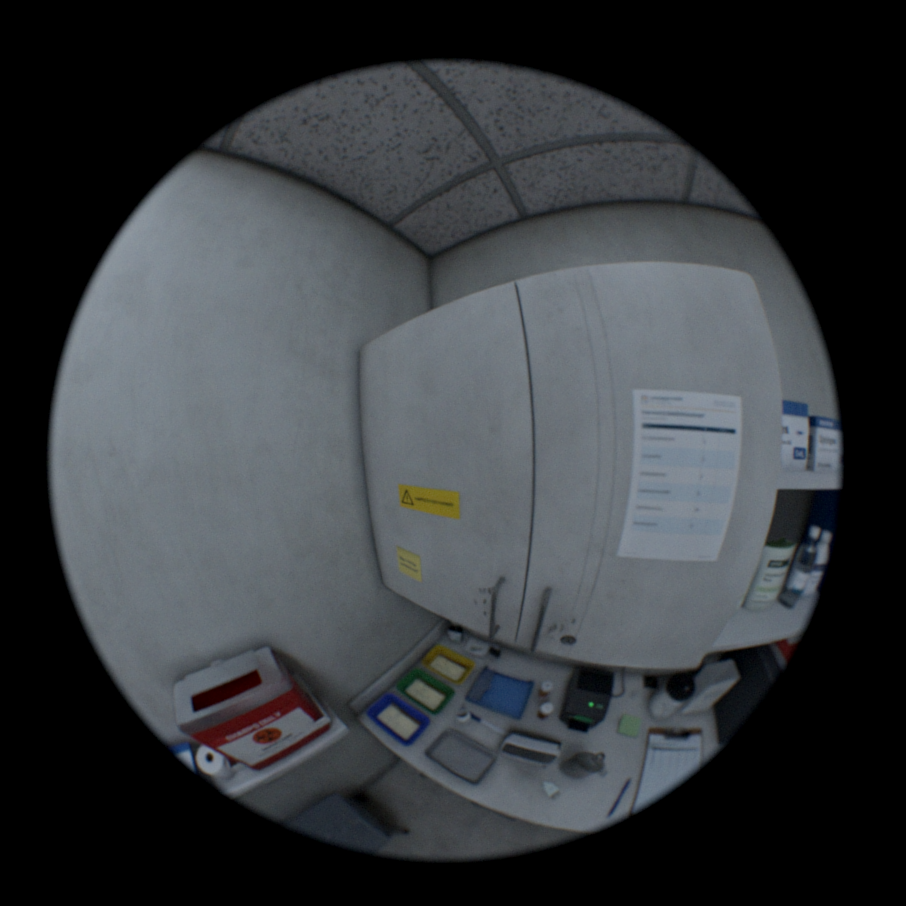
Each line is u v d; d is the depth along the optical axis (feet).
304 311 1.115
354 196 0.999
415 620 2.196
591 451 0.763
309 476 1.293
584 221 1.077
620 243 0.972
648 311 0.502
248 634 0.759
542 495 0.910
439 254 2.126
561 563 0.878
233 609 0.730
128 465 0.305
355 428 1.601
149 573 0.331
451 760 0.783
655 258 0.823
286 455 1.152
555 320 0.752
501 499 1.031
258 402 0.971
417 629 2.222
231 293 0.656
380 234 1.494
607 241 1.041
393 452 1.435
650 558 0.619
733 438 0.357
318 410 1.329
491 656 2.173
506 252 1.661
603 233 1.026
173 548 0.500
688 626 0.439
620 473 0.698
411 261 1.936
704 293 0.300
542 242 1.415
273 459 1.078
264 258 0.740
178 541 0.535
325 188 0.804
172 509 0.530
